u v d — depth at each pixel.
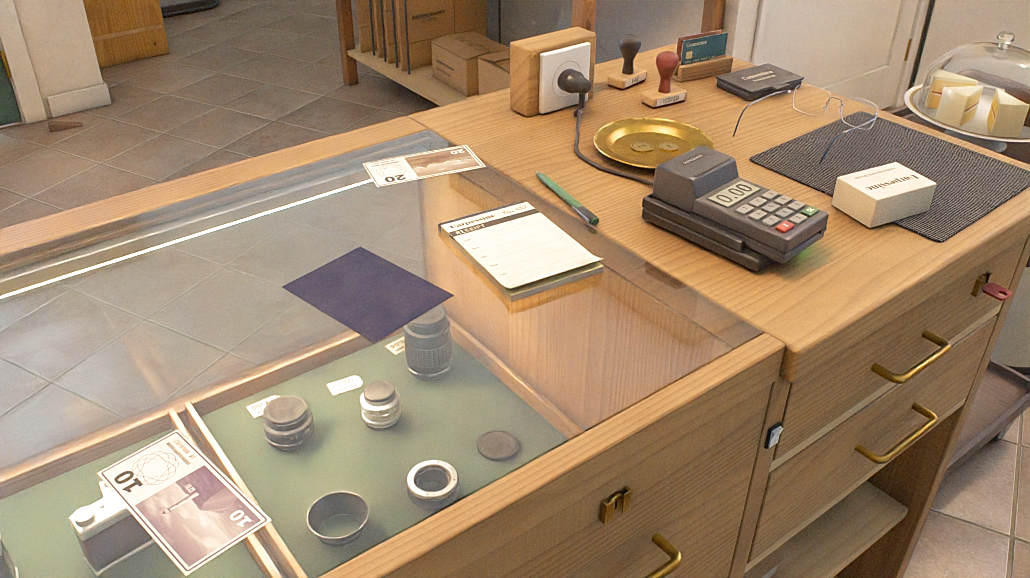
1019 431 2.000
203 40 4.345
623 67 1.276
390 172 1.042
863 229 0.935
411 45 3.471
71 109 3.551
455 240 0.896
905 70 3.564
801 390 0.840
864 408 0.975
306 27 4.516
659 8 3.028
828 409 0.904
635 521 0.749
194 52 4.192
